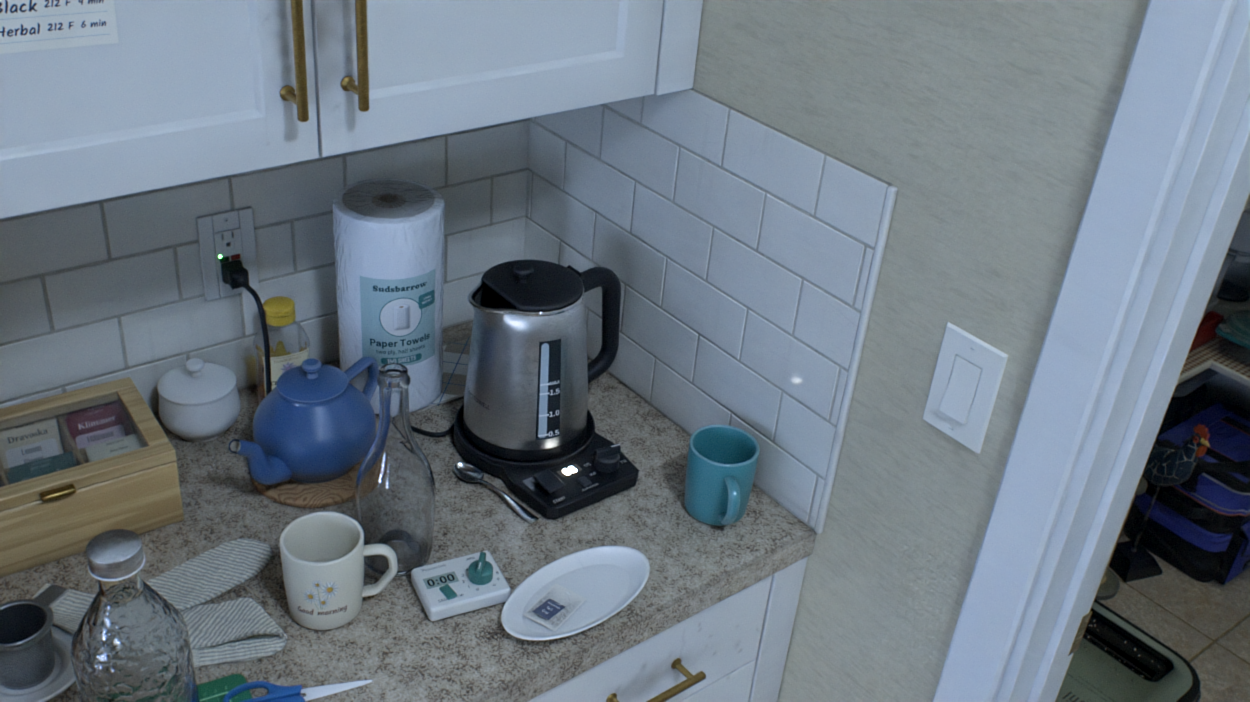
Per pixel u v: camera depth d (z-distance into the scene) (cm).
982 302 118.5
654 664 139.0
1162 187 99.2
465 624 128.6
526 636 125.5
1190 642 268.6
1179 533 285.8
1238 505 274.1
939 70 115.3
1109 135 101.6
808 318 137.4
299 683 119.9
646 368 165.2
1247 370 273.3
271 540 137.4
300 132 114.2
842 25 123.2
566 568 136.1
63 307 141.5
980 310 119.0
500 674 123.1
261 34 107.4
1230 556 280.6
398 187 154.0
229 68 107.9
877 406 133.6
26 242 135.4
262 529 138.9
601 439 155.6
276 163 114.1
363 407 144.7
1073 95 104.9
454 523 142.5
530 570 136.7
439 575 131.5
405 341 153.8
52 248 137.5
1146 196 100.4
